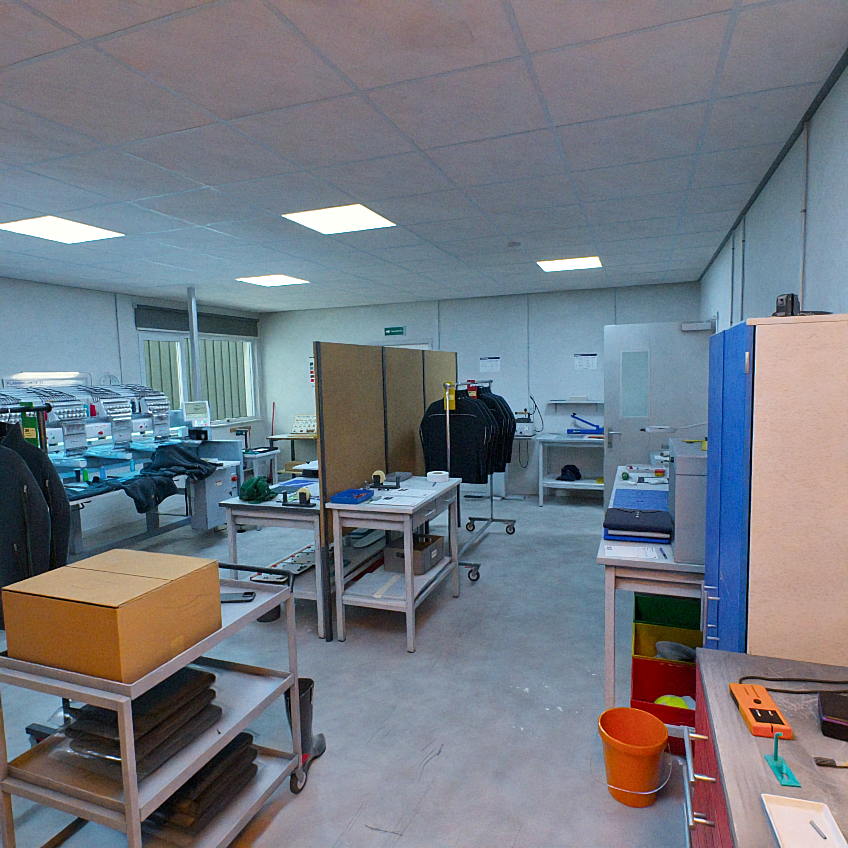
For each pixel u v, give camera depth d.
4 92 2.001
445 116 2.280
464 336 7.992
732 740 1.064
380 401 4.353
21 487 2.068
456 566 4.301
